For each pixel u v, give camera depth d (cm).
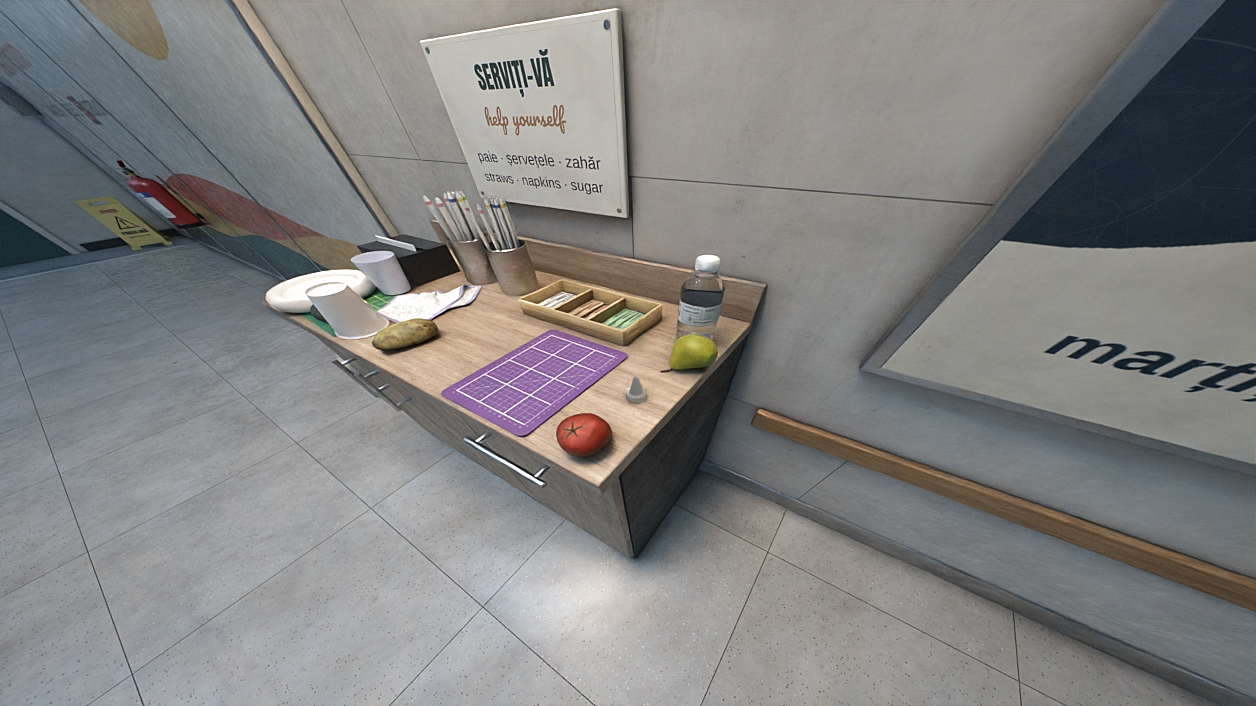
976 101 32.8
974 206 38.3
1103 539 59.5
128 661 88.3
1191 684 77.5
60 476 134.3
